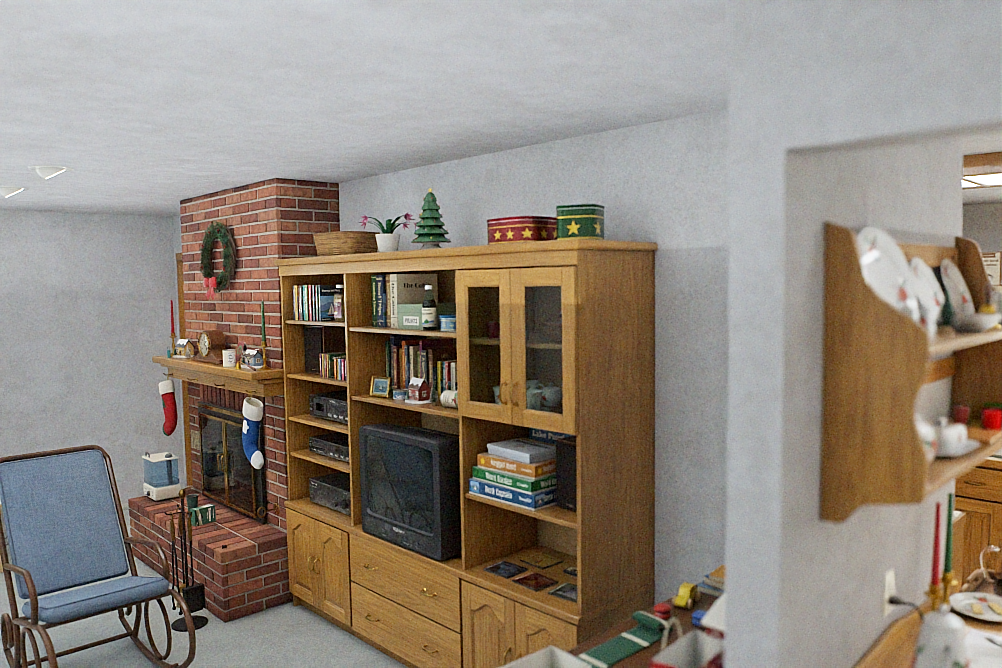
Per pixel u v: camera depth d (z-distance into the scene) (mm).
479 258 3038
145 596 3320
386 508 3599
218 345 4745
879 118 1352
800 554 1610
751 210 1543
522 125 2998
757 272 1542
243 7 1660
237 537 4365
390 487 3559
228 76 2210
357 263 3662
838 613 1769
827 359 1629
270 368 4316
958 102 1257
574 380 2701
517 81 2335
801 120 1456
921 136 1355
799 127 1459
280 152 3502
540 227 3013
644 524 3020
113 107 2546
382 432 3576
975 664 1775
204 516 4608
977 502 3809
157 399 6479
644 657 2205
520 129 3077
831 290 1614
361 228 4447
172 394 5209
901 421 1526
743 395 1580
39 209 5680
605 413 2819
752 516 1581
